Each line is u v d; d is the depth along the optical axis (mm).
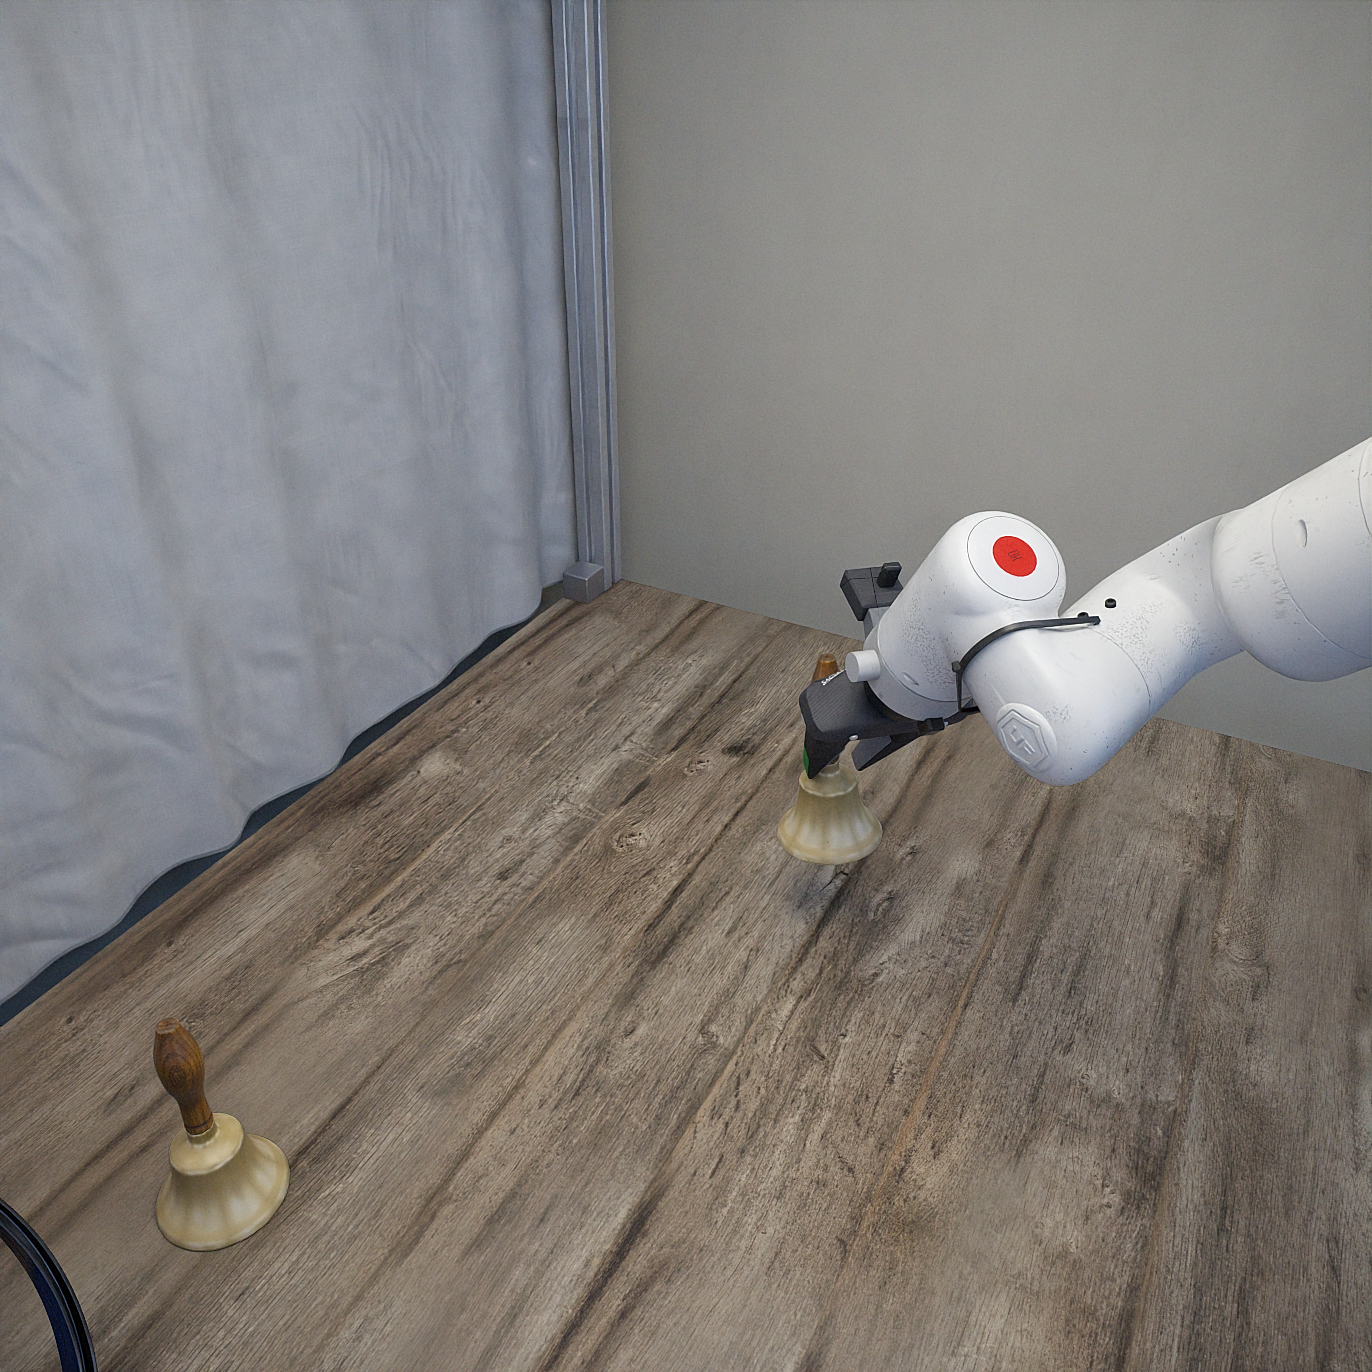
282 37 870
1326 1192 753
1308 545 448
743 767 1138
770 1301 689
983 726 1202
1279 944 942
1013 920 962
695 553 1569
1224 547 491
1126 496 1246
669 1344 667
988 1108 805
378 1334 670
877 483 1384
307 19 884
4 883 852
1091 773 600
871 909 971
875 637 705
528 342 1274
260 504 960
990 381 1258
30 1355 659
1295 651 473
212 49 821
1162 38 1033
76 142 754
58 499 814
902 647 671
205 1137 704
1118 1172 764
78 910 913
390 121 990
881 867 1016
